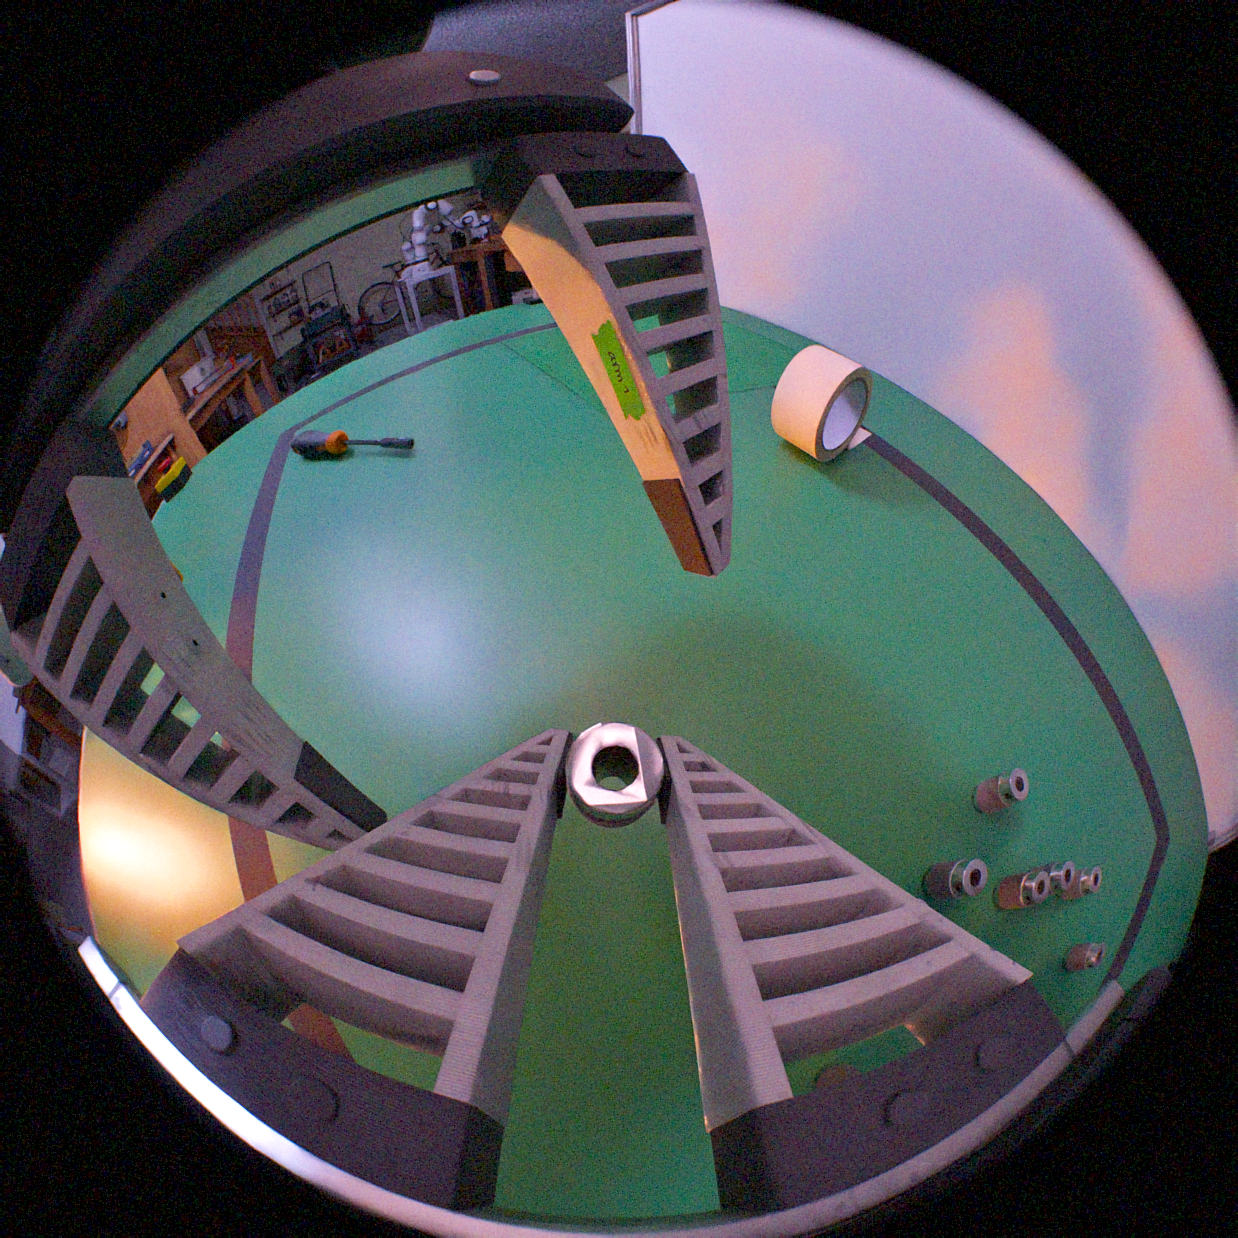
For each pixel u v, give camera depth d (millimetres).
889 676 191
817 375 232
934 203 172
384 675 200
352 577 242
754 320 571
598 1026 110
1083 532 260
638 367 53
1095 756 141
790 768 169
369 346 3397
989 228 138
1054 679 179
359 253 2703
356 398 449
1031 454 294
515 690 195
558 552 243
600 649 206
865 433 333
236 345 3300
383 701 191
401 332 3524
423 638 212
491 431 334
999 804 128
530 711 189
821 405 236
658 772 68
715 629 211
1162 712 135
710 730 181
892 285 331
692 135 331
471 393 393
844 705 184
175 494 421
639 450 68
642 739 71
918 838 144
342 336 3075
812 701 187
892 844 144
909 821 149
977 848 134
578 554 242
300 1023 85
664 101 272
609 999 117
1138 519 165
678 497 67
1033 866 118
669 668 199
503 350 480
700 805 64
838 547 243
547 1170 54
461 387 408
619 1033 108
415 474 304
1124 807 110
